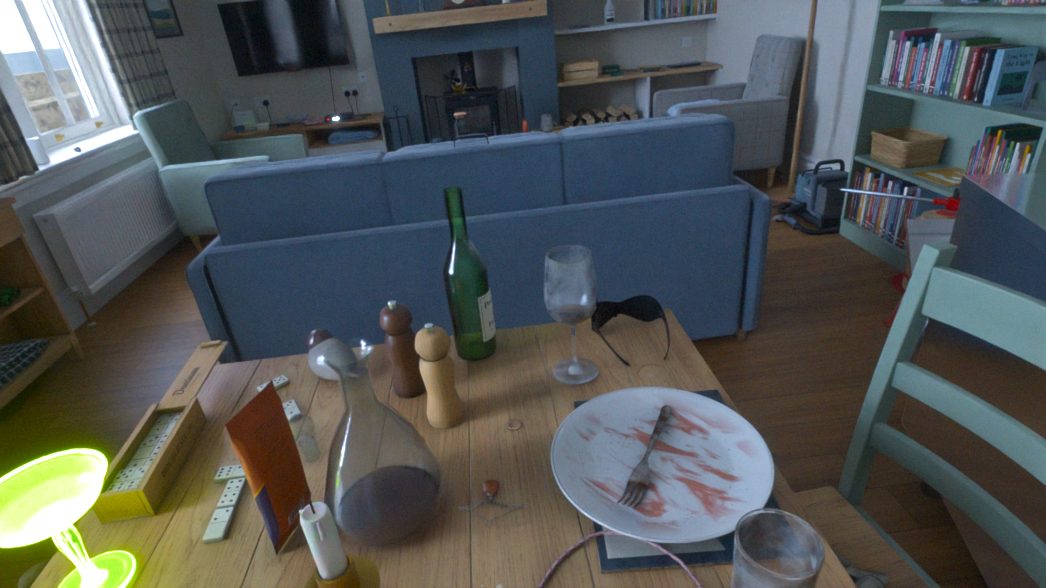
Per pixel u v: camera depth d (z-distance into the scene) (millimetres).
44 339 2628
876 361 2120
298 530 705
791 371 2116
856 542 953
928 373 878
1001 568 1140
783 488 690
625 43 5221
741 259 2086
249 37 4881
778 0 3993
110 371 2589
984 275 1226
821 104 3645
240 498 762
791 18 3861
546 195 2044
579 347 1006
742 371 2144
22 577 1437
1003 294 764
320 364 960
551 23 4732
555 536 661
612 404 825
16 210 2748
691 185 2074
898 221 2709
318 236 1949
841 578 583
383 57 4746
